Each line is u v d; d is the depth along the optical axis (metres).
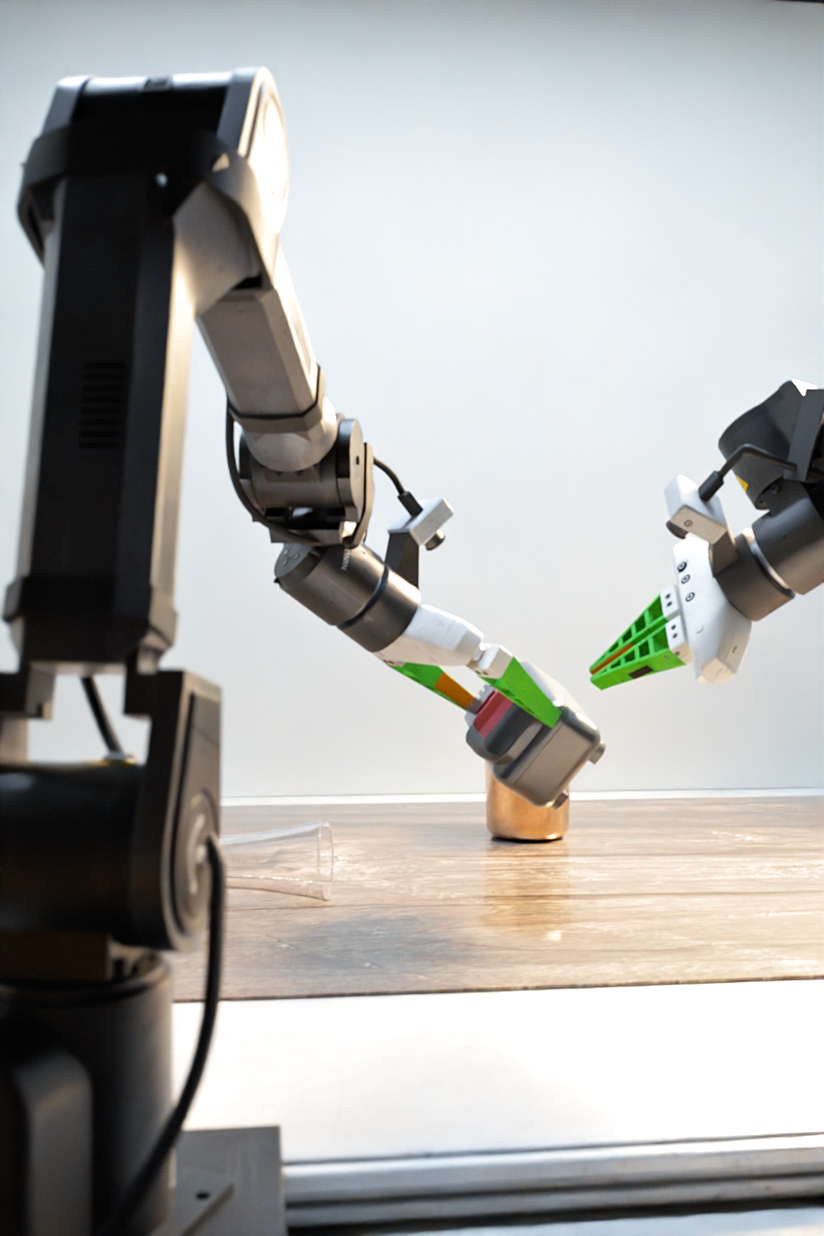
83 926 0.357
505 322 1.437
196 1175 0.408
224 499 1.396
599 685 0.846
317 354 1.408
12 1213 0.324
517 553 1.441
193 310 0.428
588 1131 0.513
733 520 1.476
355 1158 0.446
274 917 0.852
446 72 1.425
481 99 1.431
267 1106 0.537
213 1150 0.437
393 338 1.420
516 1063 0.589
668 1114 0.531
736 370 1.475
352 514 0.740
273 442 0.677
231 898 0.906
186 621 1.391
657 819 1.251
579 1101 0.544
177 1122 0.334
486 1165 0.440
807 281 1.486
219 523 1.395
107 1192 0.357
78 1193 0.348
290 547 0.789
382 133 1.416
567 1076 0.573
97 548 0.380
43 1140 0.332
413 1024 0.643
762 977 0.720
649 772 1.465
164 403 0.397
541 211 1.442
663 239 1.462
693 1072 0.578
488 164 1.433
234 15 1.392
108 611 0.371
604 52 1.450
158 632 0.390
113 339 0.394
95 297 0.398
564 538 1.449
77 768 0.374
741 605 0.767
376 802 1.368
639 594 1.462
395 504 1.422
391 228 1.418
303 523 0.746
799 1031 0.635
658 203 1.460
